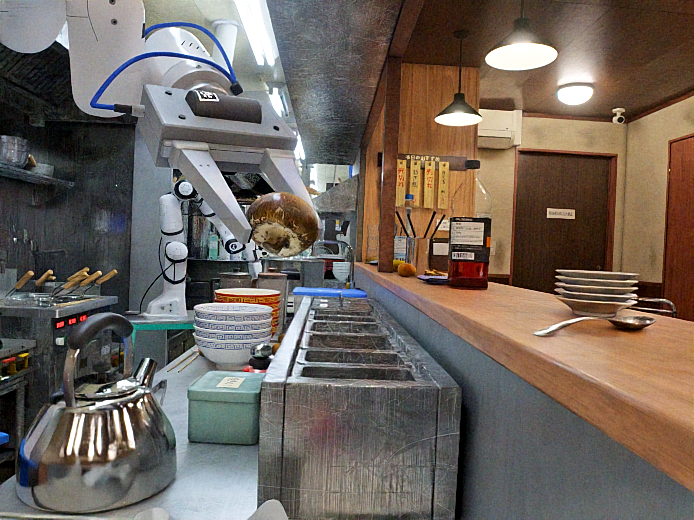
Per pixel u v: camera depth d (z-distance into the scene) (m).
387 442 0.578
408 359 0.771
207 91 0.489
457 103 2.672
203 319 1.227
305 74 1.927
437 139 3.212
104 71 0.501
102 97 0.518
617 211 4.200
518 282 4.249
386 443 0.578
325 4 1.362
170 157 0.418
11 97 2.858
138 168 3.367
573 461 0.343
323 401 0.574
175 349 3.894
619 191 4.197
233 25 2.709
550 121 4.163
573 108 3.964
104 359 2.783
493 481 0.501
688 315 3.372
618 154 4.189
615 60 2.960
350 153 3.468
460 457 0.625
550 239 4.250
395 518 0.580
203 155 0.417
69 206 3.406
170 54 0.482
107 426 0.591
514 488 0.446
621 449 0.288
